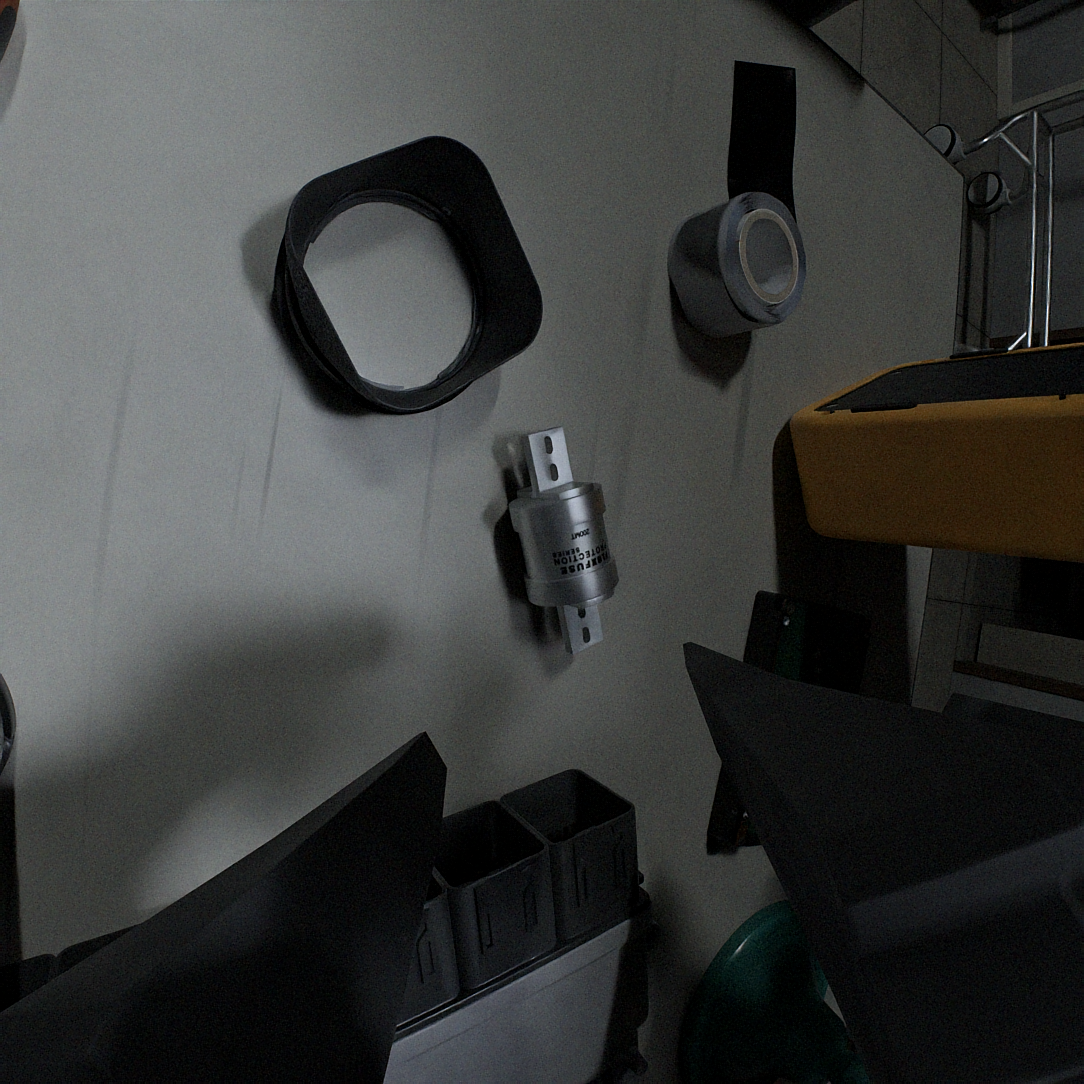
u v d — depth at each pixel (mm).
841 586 305
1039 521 192
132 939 76
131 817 157
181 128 151
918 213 325
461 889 162
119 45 142
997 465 197
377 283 181
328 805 106
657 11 226
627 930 190
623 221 224
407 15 178
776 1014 270
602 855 186
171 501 158
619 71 219
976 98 1826
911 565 339
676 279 234
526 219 204
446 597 199
